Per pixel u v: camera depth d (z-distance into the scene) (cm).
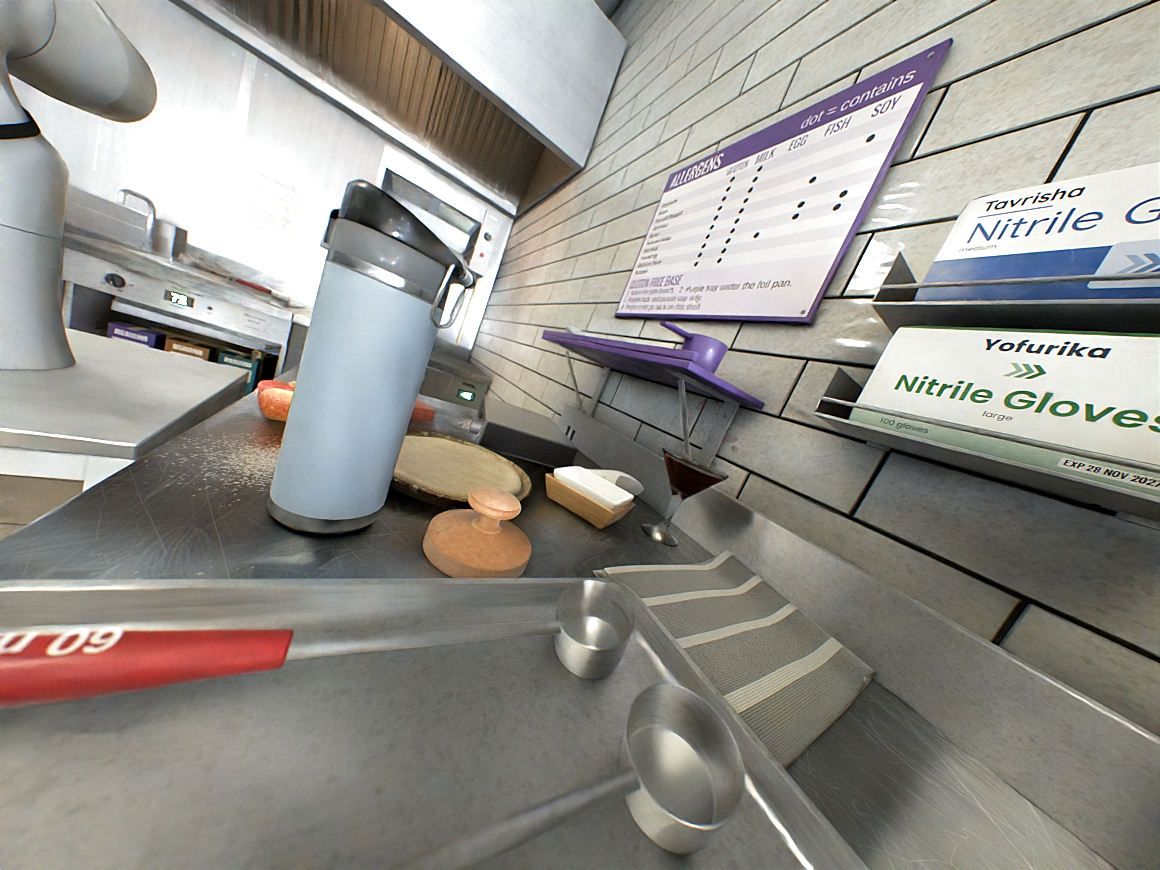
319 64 176.0
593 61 138.8
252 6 150.8
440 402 86.6
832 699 29.8
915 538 38.9
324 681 16.2
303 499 24.1
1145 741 24.4
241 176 176.2
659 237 90.8
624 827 15.2
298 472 23.7
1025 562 32.4
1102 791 25.2
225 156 171.5
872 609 37.8
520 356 164.7
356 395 23.1
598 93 143.6
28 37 29.2
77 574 17.0
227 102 166.0
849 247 52.1
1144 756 24.3
